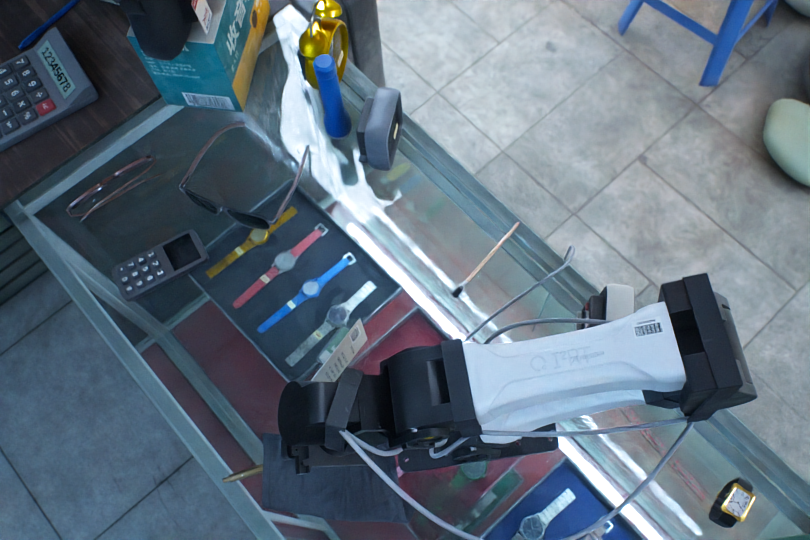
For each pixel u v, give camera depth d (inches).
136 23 32.61
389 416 24.13
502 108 85.93
